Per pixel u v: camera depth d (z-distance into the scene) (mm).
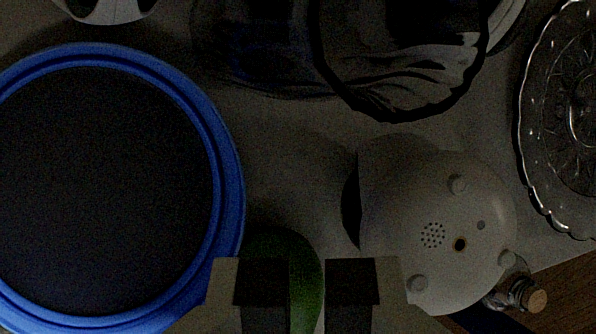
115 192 398
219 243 415
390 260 130
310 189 443
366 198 373
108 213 399
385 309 117
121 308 415
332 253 456
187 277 416
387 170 373
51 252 393
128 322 411
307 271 391
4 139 373
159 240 414
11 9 363
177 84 389
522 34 472
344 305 119
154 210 409
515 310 1532
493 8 328
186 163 411
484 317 822
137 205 404
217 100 413
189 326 113
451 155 346
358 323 121
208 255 420
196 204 418
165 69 380
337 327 122
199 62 405
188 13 397
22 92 372
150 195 406
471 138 474
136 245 409
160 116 401
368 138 449
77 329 401
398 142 386
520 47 473
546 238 513
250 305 119
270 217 438
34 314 388
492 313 831
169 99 401
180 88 393
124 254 408
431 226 335
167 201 411
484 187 342
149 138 400
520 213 500
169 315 409
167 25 394
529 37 474
